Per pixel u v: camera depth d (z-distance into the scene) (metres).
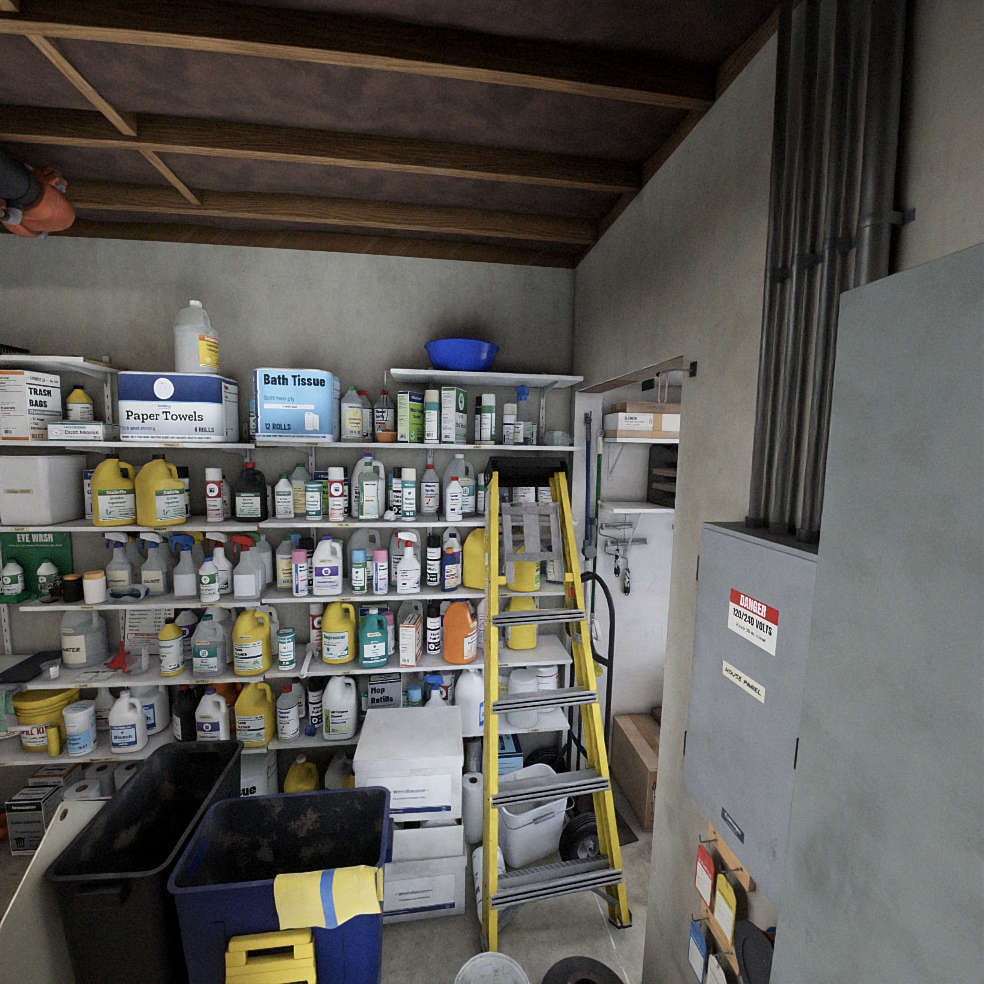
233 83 1.151
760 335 0.978
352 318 2.126
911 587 0.489
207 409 1.808
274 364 2.100
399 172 1.545
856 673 0.552
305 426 1.770
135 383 1.757
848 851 0.556
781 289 0.918
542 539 1.991
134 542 2.034
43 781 2.004
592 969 1.455
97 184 1.653
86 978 1.114
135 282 1.985
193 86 1.161
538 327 2.248
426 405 1.951
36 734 1.876
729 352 1.081
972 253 0.430
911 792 0.483
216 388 1.825
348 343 2.135
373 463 2.087
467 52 1.038
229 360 2.071
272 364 2.099
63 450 2.013
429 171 1.452
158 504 1.797
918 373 0.482
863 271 0.688
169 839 1.565
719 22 0.970
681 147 1.283
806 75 0.799
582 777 1.738
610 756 2.543
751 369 1.006
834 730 0.581
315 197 1.761
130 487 1.835
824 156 0.811
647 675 2.522
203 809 1.292
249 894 1.082
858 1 0.735
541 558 1.875
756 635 0.841
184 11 0.951
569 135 1.346
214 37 0.965
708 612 0.989
